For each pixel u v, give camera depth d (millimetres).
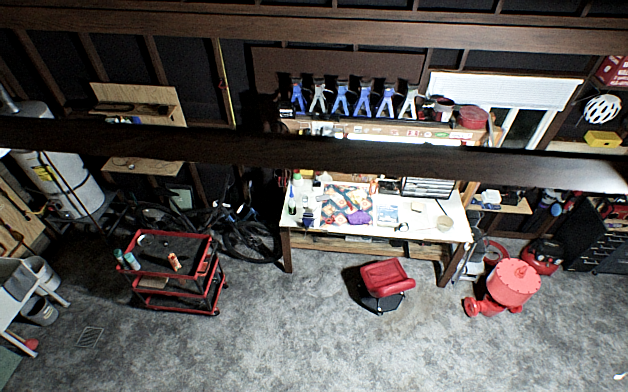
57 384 3110
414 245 3860
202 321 3530
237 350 3326
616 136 3117
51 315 3473
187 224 3829
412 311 3614
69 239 4269
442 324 3515
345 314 3588
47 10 2138
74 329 3468
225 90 3186
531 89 2858
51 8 2127
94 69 3273
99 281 3854
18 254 3642
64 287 3800
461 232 3230
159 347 3344
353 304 3668
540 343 3382
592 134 3138
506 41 1987
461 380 3143
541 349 3341
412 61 2802
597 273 3930
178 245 3173
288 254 3646
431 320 3545
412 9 2527
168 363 3240
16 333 3437
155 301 3514
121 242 4239
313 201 3511
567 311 3619
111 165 3522
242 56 3022
